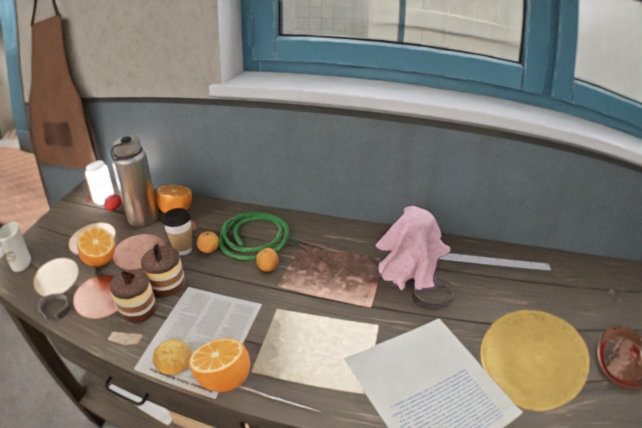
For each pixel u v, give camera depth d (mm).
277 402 611
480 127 846
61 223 1025
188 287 836
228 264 906
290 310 790
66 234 981
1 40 3592
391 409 595
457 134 871
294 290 839
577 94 811
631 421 467
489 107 841
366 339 727
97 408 1121
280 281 860
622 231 850
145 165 954
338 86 923
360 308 795
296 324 758
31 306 737
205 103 996
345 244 971
